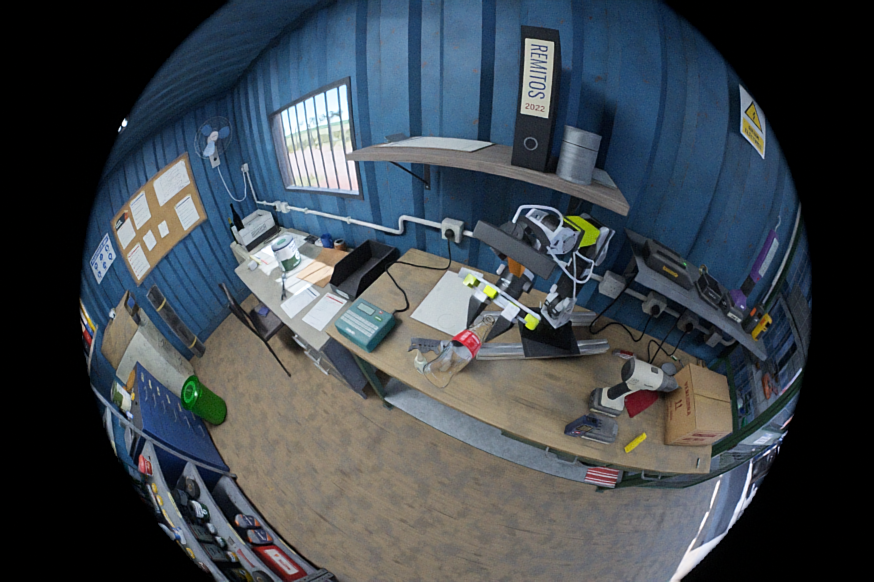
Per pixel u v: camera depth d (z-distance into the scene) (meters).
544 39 0.195
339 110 0.801
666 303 0.604
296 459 1.069
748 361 0.304
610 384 0.627
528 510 0.915
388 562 0.651
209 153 0.954
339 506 0.898
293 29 0.402
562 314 0.611
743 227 0.253
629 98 0.324
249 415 1.208
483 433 1.144
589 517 0.784
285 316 1.009
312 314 1.026
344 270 1.168
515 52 0.407
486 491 1.035
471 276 0.453
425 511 0.942
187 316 1.360
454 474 1.121
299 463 1.054
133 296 0.513
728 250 0.347
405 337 0.777
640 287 0.680
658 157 0.404
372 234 1.241
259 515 0.655
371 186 1.032
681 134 0.296
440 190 0.891
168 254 0.997
